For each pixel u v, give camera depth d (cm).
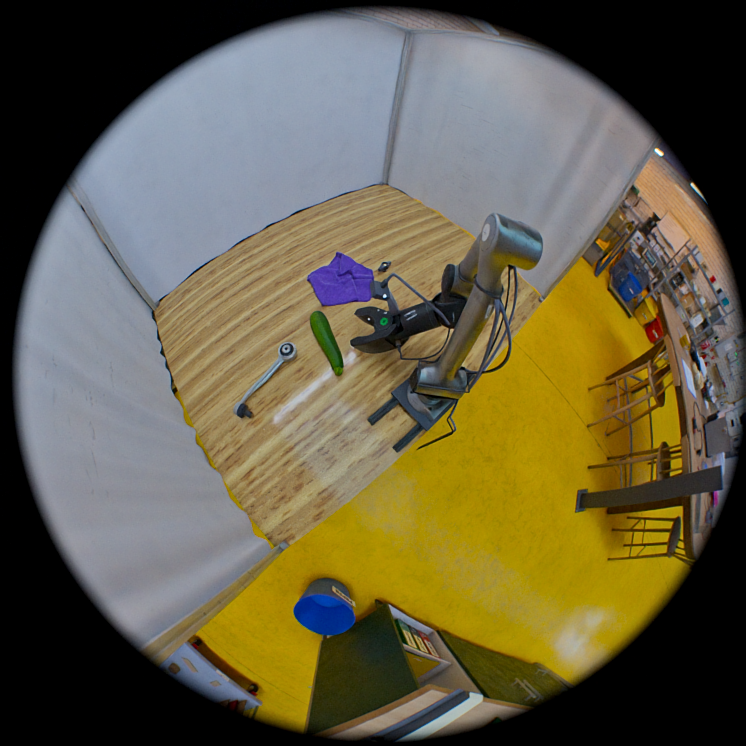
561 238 67.1
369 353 66.8
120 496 16.5
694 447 46.6
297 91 39.6
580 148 33.8
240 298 75.6
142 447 30.0
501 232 25.4
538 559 113.8
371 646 57.9
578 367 173.4
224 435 59.4
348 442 63.0
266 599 92.6
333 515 120.1
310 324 70.4
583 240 59.5
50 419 8.1
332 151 77.3
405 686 26.9
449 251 93.3
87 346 21.2
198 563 23.7
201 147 38.5
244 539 44.2
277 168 68.8
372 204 101.7
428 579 109.0
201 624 10.6
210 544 30.3
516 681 29.4
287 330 72.7
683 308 143.6
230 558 32.1
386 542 116.9
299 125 55.9
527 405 154.9
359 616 95.7
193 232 65.2
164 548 18.2
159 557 15.9
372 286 49.9
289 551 108.7
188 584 16.8
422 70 41.2
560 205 58.4
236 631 74.3
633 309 218.5
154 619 6.7
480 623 93.9
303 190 87.7
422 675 45.5
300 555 108.6
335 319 75.6
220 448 57.9
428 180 93.6
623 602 76.4
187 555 22.3
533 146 47.3
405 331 58.2
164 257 61.4
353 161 88.8
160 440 37.8
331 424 64.2
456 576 110.2
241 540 42.7
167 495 28.7
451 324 54.9
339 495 57.8
